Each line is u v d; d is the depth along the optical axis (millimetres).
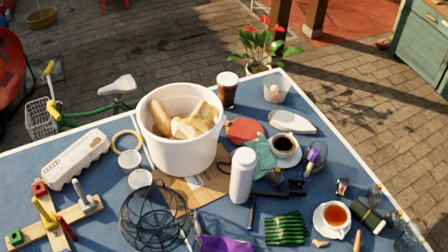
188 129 1071
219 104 1159
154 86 2692
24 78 2724
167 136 1225
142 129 1070
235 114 1438
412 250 1006
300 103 1503
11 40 2206
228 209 1128
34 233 986
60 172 1106
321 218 1102
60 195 1119
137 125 1373
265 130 1383
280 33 2687
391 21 3769
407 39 2859
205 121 1062
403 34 2885
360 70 2981
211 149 1164
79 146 1192
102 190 1150
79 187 989
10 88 2441
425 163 2239
